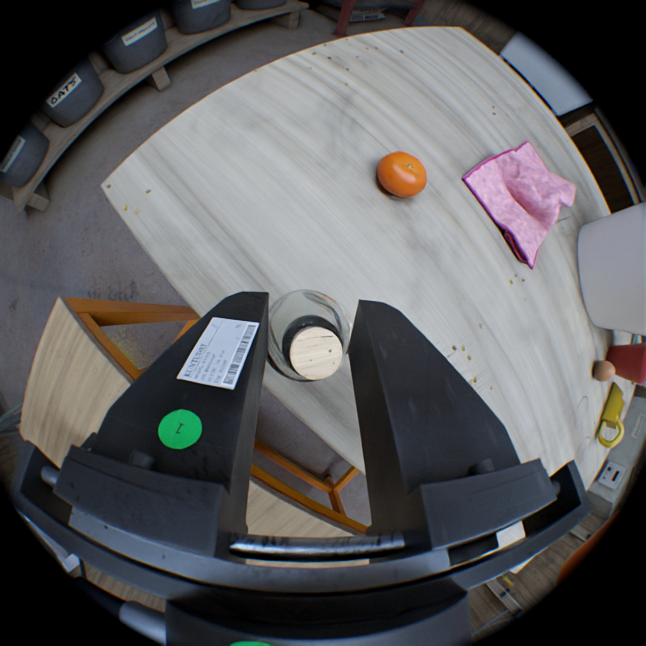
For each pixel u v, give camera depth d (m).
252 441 0.072
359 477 1.161
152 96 0.934
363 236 0.262
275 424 1.100
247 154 0.243
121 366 0.268
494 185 0.278
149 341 1.017
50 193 0.871
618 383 0.372
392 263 0.267
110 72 0.654
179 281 0.241
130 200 0.228
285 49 1.018
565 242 0.310
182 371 0.063
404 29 0.260
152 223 0.234
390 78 0.260
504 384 0.294
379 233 0.264
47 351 0.232
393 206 0.266
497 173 0.277
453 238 0.276
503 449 0.052
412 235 0.269
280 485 0.315
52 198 0.878
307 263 0.256
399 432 0.056
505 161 0.261
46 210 0.876
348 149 0.257
